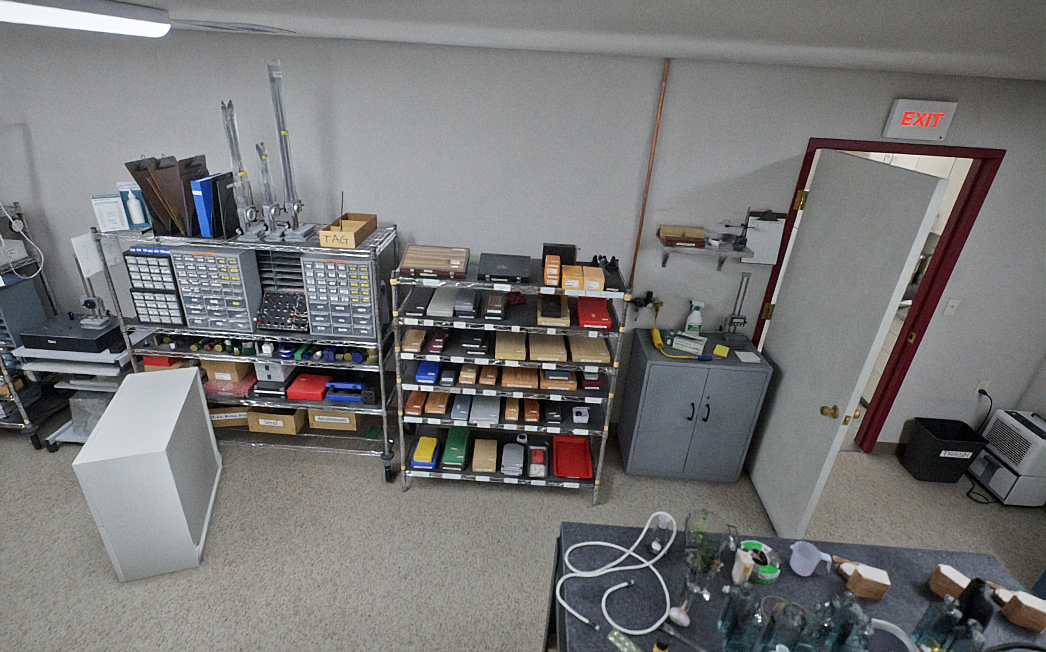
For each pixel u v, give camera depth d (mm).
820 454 2654
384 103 2923
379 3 1175
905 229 2165
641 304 3318
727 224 2977
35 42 2870
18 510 2904
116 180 3186
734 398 3134
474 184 3096
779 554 1741
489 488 3259
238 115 2988
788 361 3072
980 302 3269
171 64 2887
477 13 1253
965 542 3072
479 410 2981
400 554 2779
